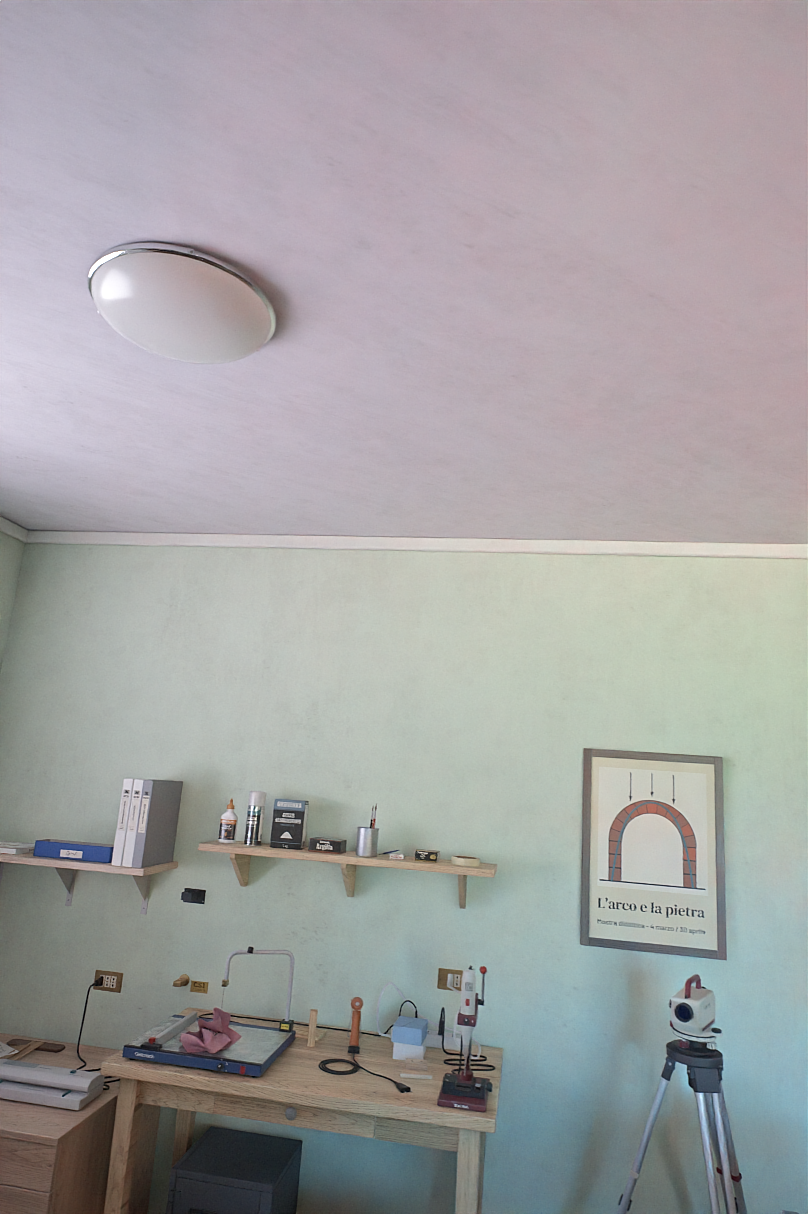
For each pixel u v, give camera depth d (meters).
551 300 1.607
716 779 2.832
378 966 2.895
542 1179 2.652
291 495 2.858
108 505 3.122
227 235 1.480
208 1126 2.862
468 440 2.292
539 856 2.893
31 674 3.403
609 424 2.129
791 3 0.977
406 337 1.780
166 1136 2.877
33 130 1.263
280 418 2.237
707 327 1.660
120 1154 2.336
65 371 2.053
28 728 3.346
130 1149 2.346
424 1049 2.617
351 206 1.381
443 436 2.277
